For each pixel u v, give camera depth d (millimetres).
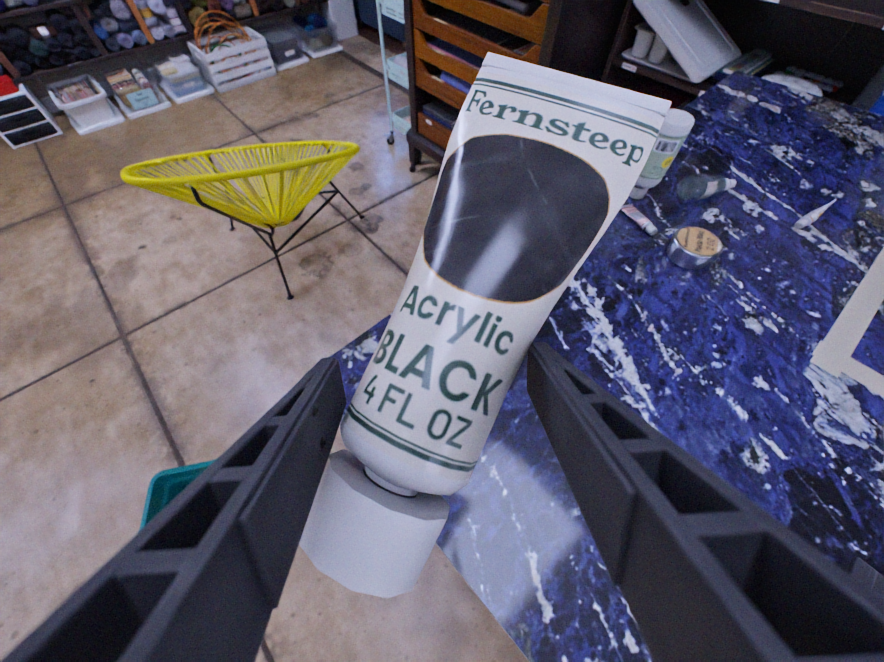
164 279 1705
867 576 331
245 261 1765
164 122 2479
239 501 53
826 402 450
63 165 2211
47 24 2214
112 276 1717
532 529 376
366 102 2615
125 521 1152
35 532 1137
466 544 369
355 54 3064
